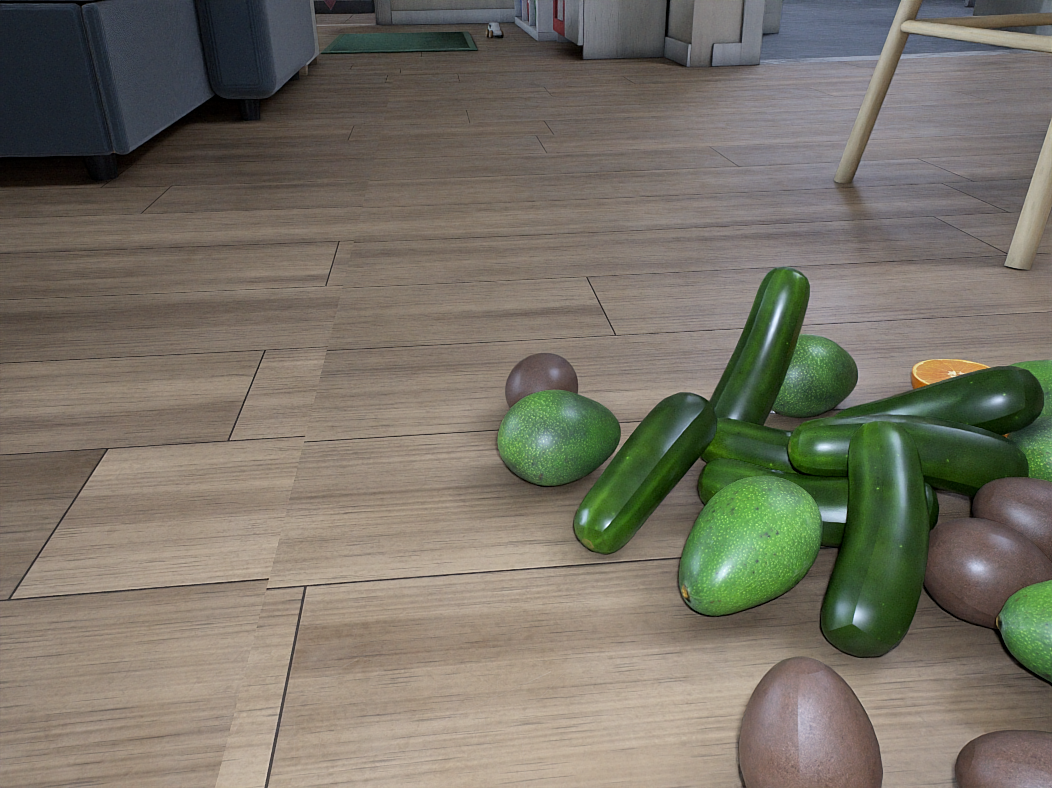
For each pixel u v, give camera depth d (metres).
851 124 1.994
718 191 1.473
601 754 0.445
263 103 2.419
